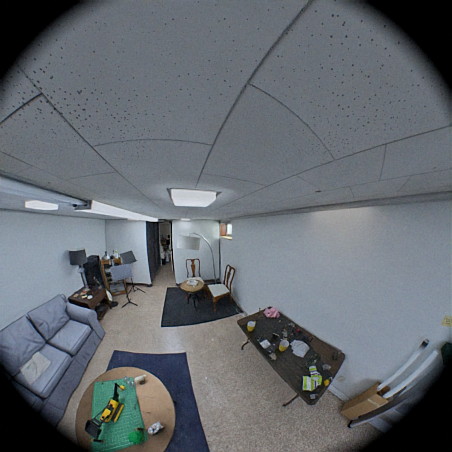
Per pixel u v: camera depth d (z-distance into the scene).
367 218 0.392
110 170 0.225
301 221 1.041
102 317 0.915
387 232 0.231
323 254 0.772
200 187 0.512
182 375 0.511
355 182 0.243
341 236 0.614
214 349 1.025
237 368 0.678
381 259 0.254
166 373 0.482
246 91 0.082
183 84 0.066
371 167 0.123
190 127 0.154
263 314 1.132
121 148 0.157
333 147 0.141
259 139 0.187
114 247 2.301
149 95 0.068
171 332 1.262
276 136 0.169
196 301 2.335
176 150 0.221
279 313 1.088
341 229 0.617
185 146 0.210
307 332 0.639
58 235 0.587
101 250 1.934
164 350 0.852
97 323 0.602
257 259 1.783
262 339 0.719
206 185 0.487
